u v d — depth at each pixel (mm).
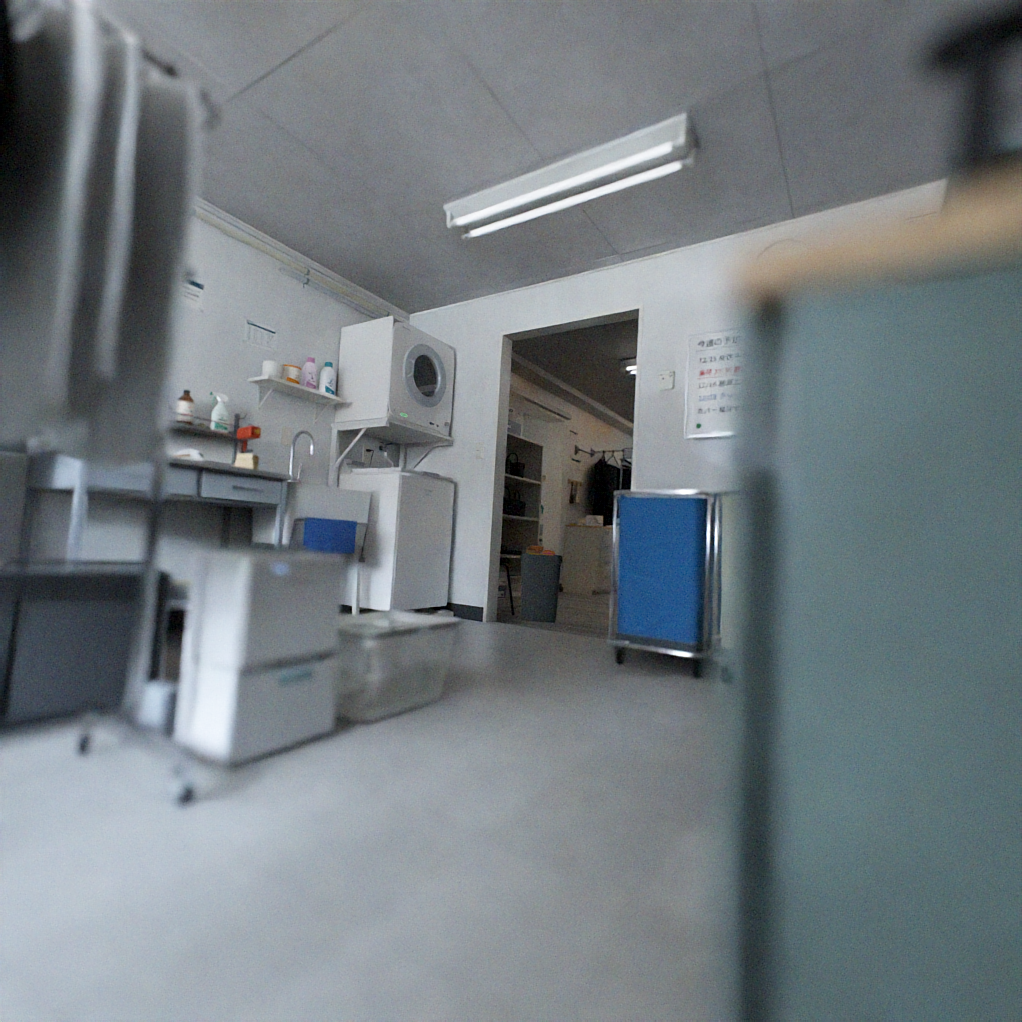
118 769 1305
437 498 3859
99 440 1225
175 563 3018
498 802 1226
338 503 3285
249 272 3356
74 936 791
